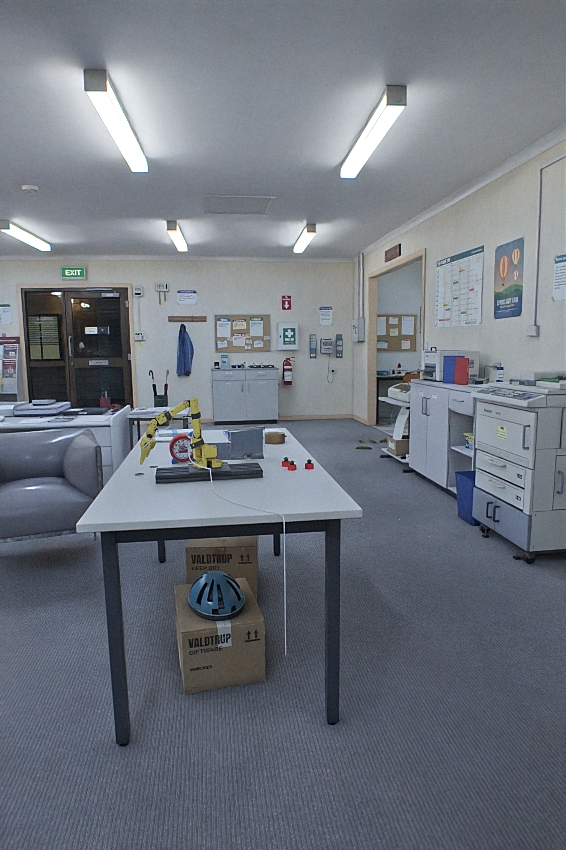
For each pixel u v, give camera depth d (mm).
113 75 2726
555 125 3398
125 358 8385
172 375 8510
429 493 4382
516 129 3470
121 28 2314
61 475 3133
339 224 6244
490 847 1258
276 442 2584
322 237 6989
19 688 1891
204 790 1445
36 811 1372
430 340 5764
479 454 3358
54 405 4133
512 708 1760
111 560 1522
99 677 1959
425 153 3924
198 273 8349
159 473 1882
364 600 2548
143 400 8501
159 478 1859
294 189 4823
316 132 3523
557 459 2820
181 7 2176
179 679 1947
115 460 3714
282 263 8506
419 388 4724
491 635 2217
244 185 4684
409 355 9007
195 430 1935
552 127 3430
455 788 1438
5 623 2350
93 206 5287
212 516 1494
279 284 8546
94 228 6262
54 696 1848
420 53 2550
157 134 3517
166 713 1762
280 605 2510
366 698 1830
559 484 2843
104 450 3704
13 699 1829
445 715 1735
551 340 3704
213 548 2457
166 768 1524
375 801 1402
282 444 2583
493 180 4368
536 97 3007
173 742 1628
